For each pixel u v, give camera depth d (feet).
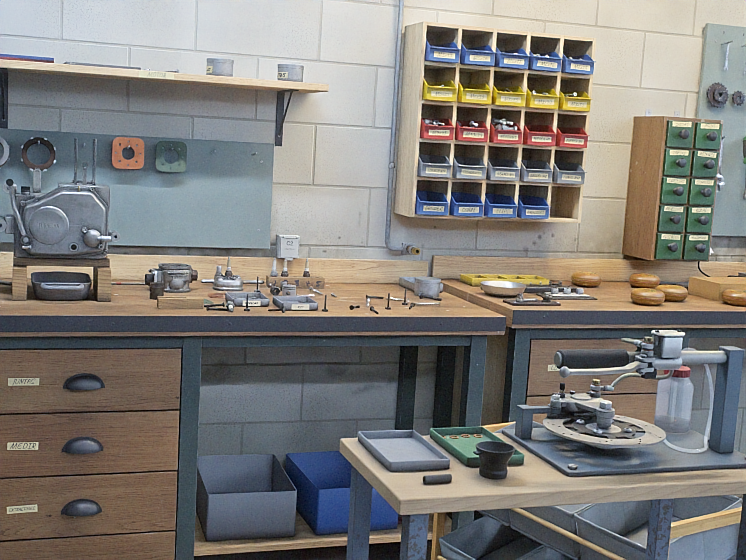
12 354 8.577
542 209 11.403
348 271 11.420
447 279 11.742
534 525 7.660
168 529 9.213
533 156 11.830
